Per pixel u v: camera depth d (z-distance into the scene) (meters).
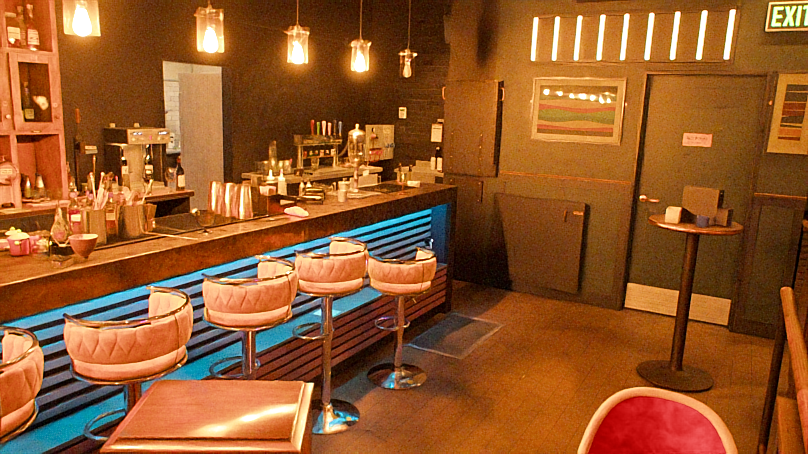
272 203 3.297
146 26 5.355
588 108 5.192
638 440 1.702
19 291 1.997
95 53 4.979
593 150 5.234
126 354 1.963
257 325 2.519
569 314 5.175
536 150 5.485
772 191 4.619
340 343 3.743
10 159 4.174
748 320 4.828
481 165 5.723
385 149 8.324
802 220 4.546
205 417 1.749
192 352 2.918
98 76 5.027
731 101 4.738
